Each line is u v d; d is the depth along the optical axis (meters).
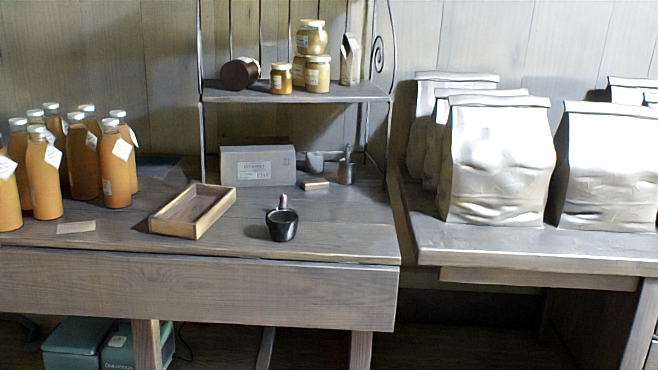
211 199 1.904
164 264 1.604
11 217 1.636
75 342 2.073
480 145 1.745
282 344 2.429
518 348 2.472
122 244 1.614
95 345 2.064
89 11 2.179
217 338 2.449
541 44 2.174
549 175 1.750
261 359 2.026
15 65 2.263
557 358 2.419
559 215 1.801
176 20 2.181
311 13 2.158
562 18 2.137
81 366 2.061
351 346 1.732
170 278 1.620
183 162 2.269
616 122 1.766
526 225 1.799
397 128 2.311
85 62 2.250
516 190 1.748
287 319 1.658
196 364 2.287
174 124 2.333
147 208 1.842
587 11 2.126
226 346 2.401
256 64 1.958
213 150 2.369
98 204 1.855
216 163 2.274
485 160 1.732
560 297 2.341
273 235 1.648
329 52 2.209
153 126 2.338
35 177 1.669
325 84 1.929
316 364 2.318
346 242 1.676
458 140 1.752
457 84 2.164
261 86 2.001
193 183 1.921
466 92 1.951
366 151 2.314
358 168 2.290
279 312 1.650
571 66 2.201
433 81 2.169
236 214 1.828
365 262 1.612
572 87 2.230
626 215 1.765
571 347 2.214
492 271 1.699
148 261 1.602
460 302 2.565
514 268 1.656
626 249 1.689
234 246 1.623
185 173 2.154
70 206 1.831
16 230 1.659
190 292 1.635
